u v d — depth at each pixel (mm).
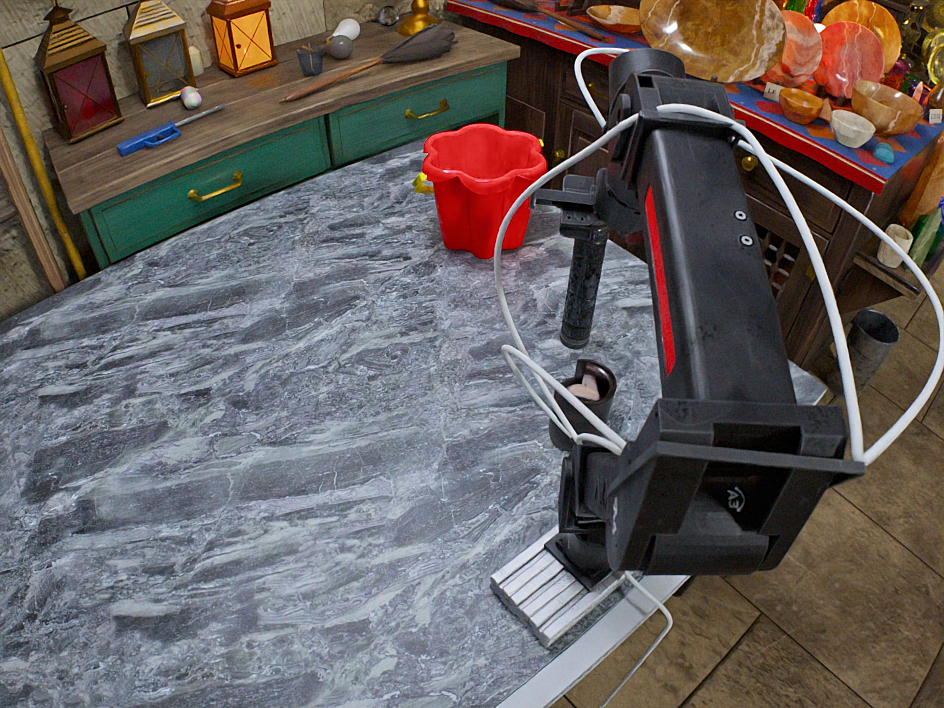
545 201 554
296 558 652
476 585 636
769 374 255
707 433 236
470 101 1484
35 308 941
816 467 225
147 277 995
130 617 586
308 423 784
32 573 608
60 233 1210
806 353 1515
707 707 1150
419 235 1073
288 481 722
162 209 1116
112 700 518
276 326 910
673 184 318
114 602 596
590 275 788
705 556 279
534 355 873
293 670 563
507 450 759
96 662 545
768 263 1379
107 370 841
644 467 257
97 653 552
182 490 706
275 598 617
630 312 939
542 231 1086
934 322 2022
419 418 793
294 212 1127
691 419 239
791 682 1172
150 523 671
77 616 579
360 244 1054
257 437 766
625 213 497
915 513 1458
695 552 279
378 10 1626
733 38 1227
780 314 1407
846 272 1326
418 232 1079
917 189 1255
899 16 2380
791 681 1174
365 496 711
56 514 668
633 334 905
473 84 1456
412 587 633
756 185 1299
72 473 712
